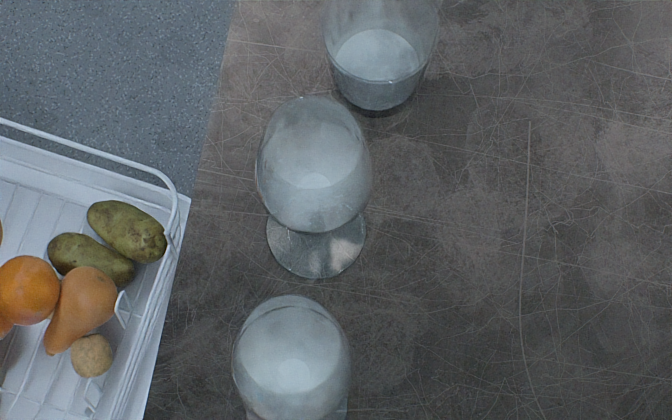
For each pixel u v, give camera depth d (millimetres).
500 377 1212
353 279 1230
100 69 2226
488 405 1207
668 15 1283
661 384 1211
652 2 1285
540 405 1207
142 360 2084
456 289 1228
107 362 2019
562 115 1262
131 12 2246
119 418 2046
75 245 2043
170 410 1205
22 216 2131
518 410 1206
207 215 1242
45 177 2144
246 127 1259
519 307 1225
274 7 1284
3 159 2097
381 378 1212
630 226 1241
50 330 2016
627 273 1232
